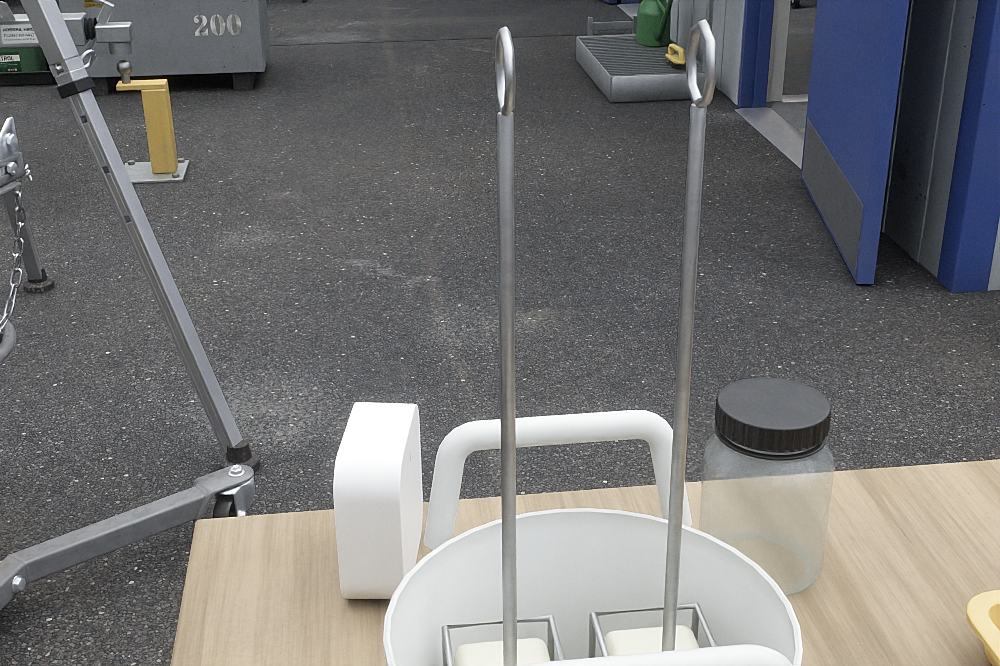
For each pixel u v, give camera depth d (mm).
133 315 3289
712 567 602
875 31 3250
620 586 632
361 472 697
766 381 745
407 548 729
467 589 612
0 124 4976
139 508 2270
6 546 2341
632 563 627
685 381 498
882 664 685
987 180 3250
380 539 706
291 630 716
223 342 3134
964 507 824
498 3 7232
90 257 3668
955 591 743
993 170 3240
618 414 605
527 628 637
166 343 3132
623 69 5289
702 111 453
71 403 2849
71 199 4142
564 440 602
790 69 5698
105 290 3443
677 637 589
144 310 3318
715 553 600
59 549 2158
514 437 501
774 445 697
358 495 695
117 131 4874
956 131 3310
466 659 577
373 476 696
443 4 7219
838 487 847
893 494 839
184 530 2382
